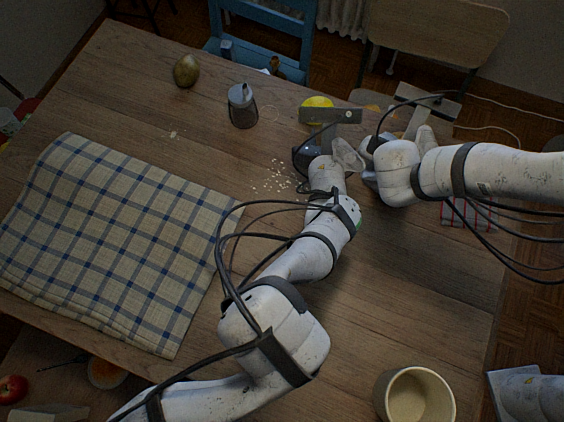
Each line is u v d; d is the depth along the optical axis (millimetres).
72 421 1034
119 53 1190
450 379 876
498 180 467
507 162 452
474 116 2009
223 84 1153
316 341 416
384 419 789
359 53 2147
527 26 1689
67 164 1013
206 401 447
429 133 748
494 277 957
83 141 1057
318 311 926
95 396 1131
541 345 1619
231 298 448
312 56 2137
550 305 1676
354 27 1888
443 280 954
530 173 430
